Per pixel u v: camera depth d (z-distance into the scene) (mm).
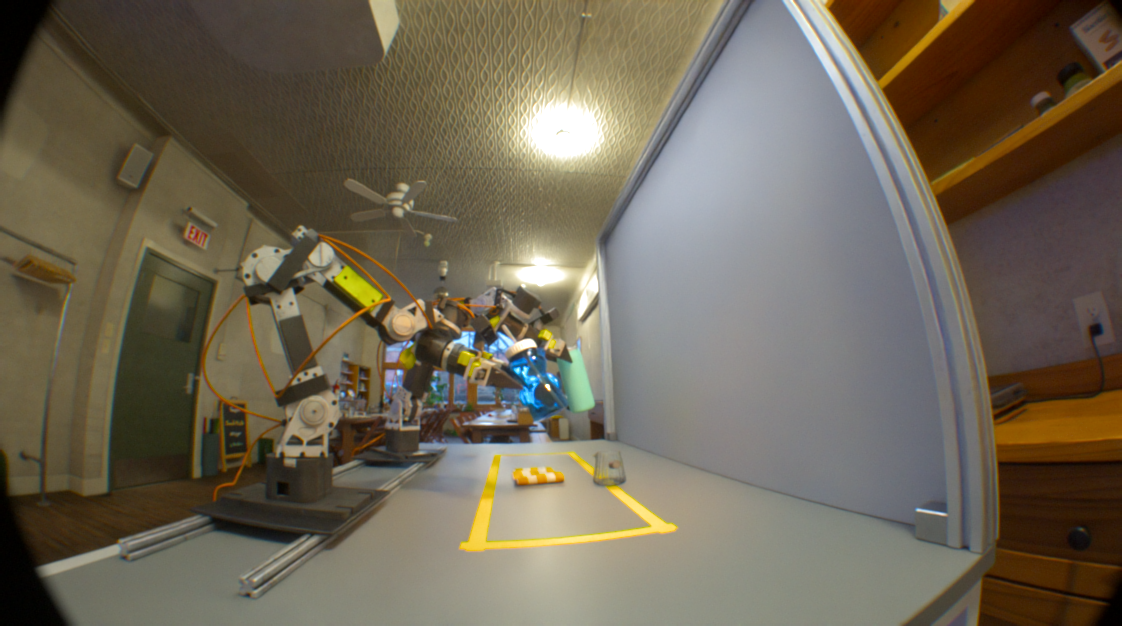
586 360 6293
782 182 554
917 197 288
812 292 493
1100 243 323
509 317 859
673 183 995
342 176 3143
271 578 218
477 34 1895
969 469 215
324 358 5481
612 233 1633
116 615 92
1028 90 420
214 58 1541
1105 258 314
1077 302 376
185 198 2316
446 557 349
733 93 678
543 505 574
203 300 2656
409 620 217
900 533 276
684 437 887
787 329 547
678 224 966
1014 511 264
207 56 1503
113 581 120
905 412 325
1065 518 191
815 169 477
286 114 2224
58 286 1170
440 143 2884
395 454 855
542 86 2370
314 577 252
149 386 1921
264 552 272
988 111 534
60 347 1176
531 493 655
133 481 1576
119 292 1651
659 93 2454
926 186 297
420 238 4672
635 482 718
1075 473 193
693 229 881
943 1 469
